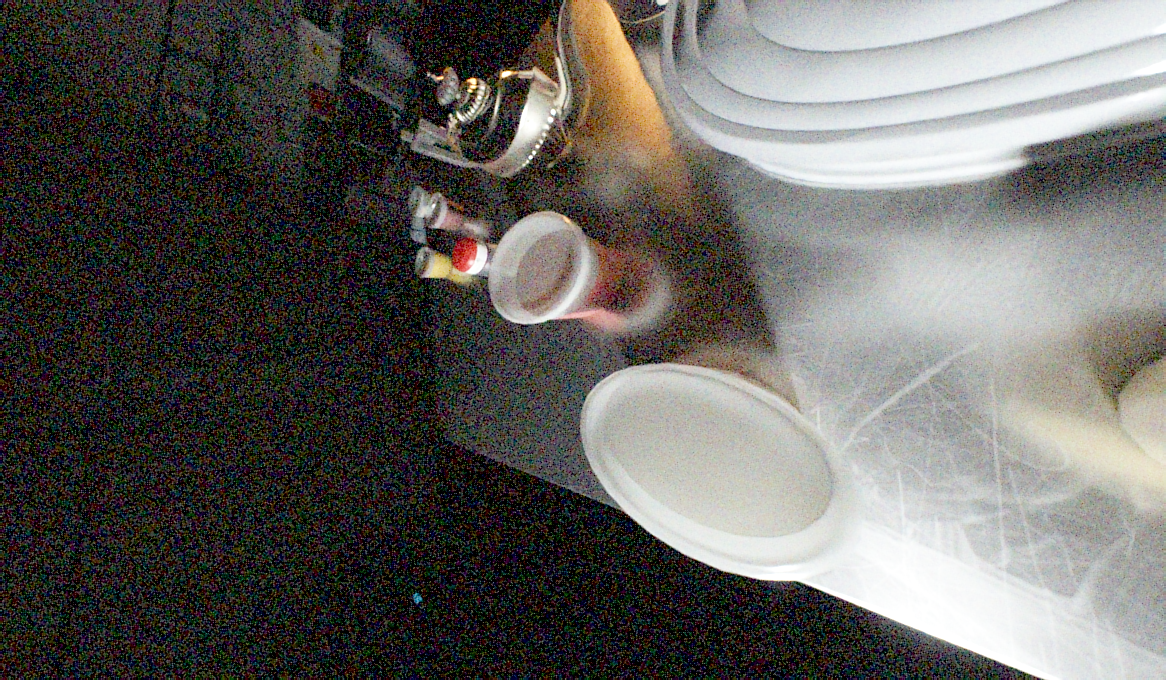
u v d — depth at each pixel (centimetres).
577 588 137.6
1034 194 10.5
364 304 228.6
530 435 32.5
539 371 31.6
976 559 11.2
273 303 188.8
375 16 198.4
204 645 138.4
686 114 13.6
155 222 161.1
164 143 171.4
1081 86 6.7
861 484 13.5
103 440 133.0
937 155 8.9
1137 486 9.1
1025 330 10.6
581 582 135.8
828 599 73.3
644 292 22.3
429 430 240.2
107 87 160.9
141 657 126.4
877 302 13.3
